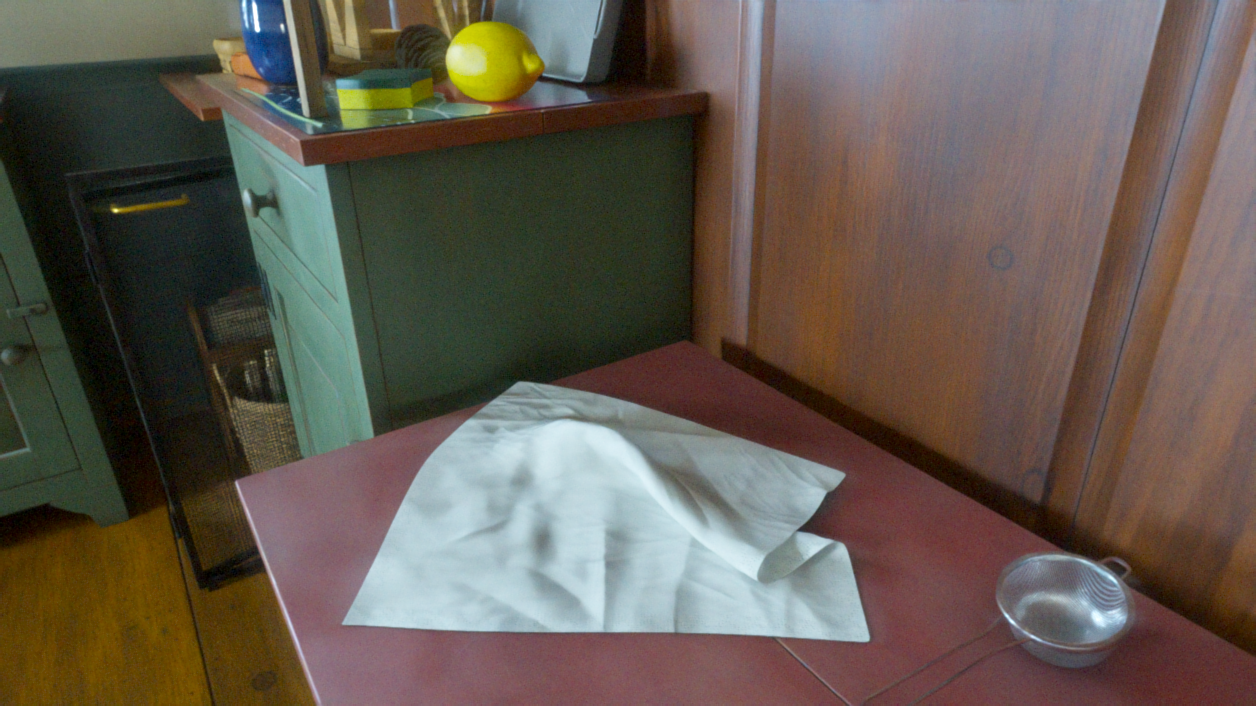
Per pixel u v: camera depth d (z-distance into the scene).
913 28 0.607
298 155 0.635
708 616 0.506
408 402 0.778
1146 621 0.496
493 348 0.811
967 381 0.648
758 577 0.536
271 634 1.300
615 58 0.950
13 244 1.323
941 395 0.673
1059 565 0.494
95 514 1.545
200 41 1.716
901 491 0.624
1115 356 0.550
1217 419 0.499
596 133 0.790
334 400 0.911
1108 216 0.523
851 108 0.676
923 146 0.626
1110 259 0.532
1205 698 0.444
